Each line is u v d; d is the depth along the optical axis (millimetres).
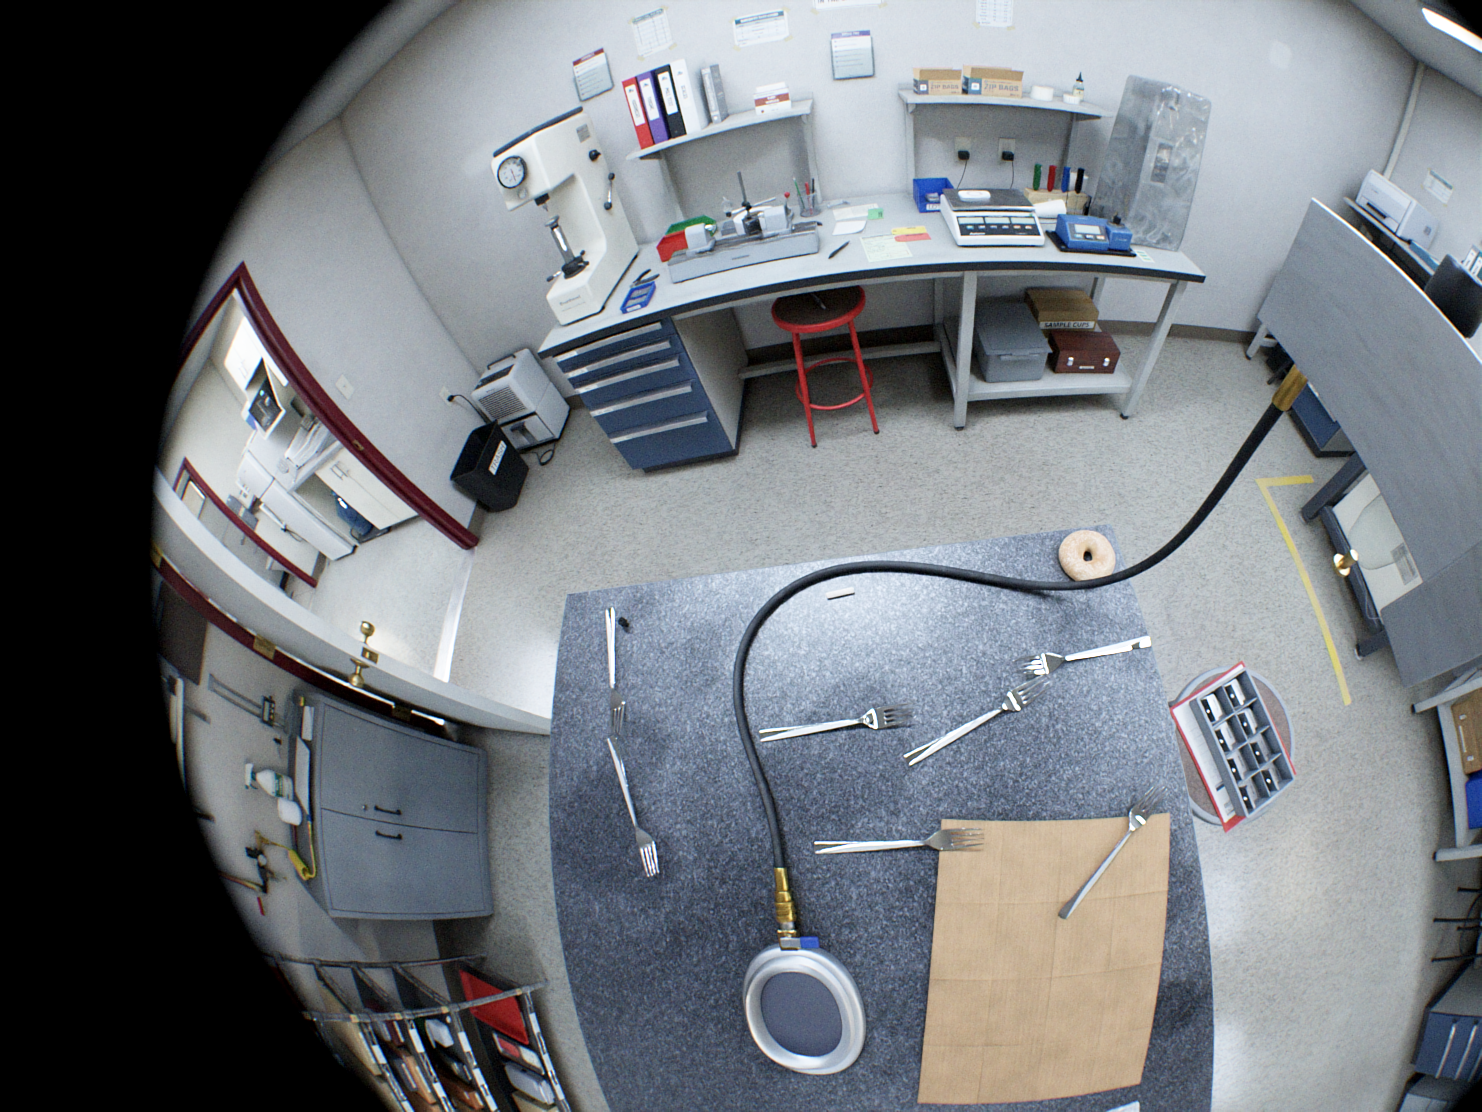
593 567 1769
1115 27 892
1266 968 941
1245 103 1075
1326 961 881
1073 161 1501
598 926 415
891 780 532
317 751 480
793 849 490
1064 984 395
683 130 1000
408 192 736
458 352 1612
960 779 531
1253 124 1164
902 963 422
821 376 2253
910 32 970
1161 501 1865
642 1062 310
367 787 658
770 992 380
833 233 1393
